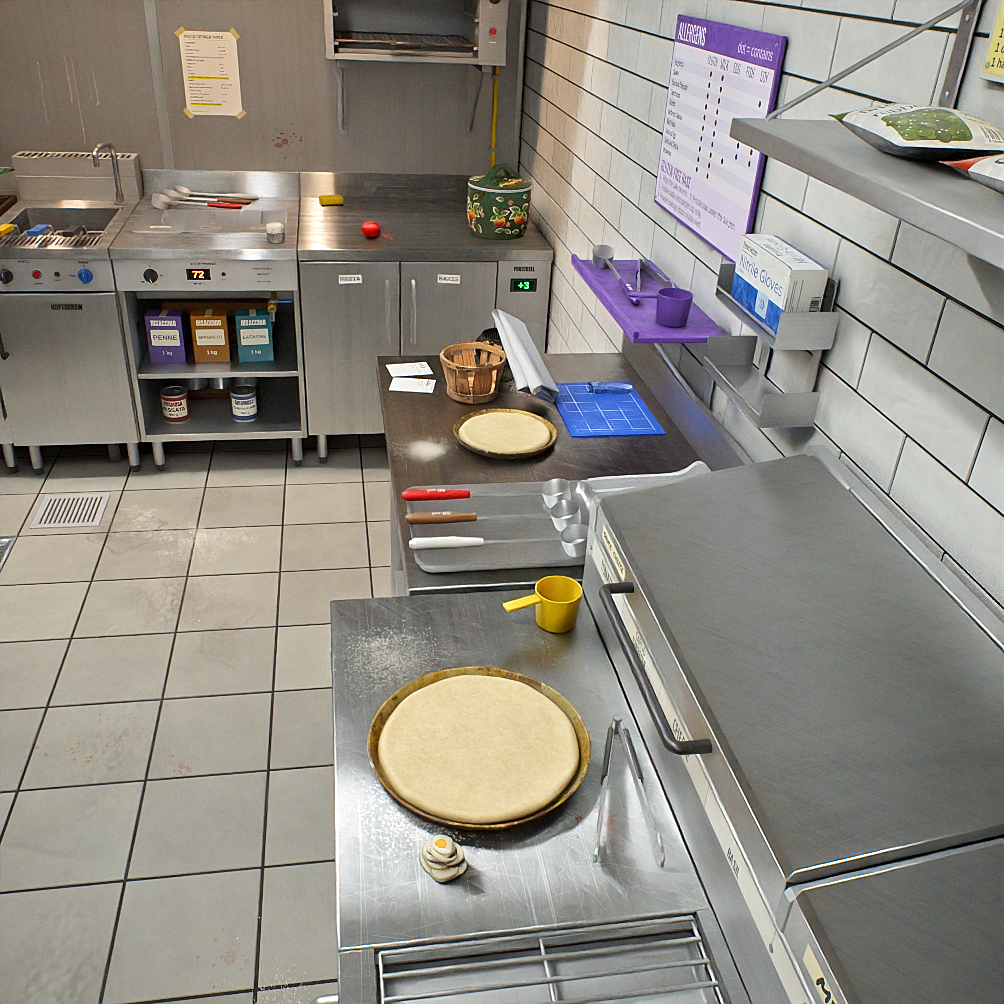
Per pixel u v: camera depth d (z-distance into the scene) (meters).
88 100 3.690
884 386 1.433
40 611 2.953
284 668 2.779
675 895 1.107
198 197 3.896
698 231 2.090
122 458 3.829
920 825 0.927
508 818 1.179
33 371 3.408
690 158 2.119
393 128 3.918
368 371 3.606
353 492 3.682
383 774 1.242
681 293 2.022
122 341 3.407
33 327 3.330
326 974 1.965
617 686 1.419
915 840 0.914
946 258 1.278
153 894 2.107
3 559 3.183
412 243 3.455
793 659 1.143
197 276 3.332
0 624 2.889
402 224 3.681
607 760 1.254
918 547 1.299
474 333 3.597
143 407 3.595
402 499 1.864
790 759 1.016
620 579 1.409
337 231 3.547
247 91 3.763
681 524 1.414
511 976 1.065
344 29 3.666
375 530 3.453
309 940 2.030
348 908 1.072
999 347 1.183
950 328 1.274
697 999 1.052
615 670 1.493
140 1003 1.894
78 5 3.528
